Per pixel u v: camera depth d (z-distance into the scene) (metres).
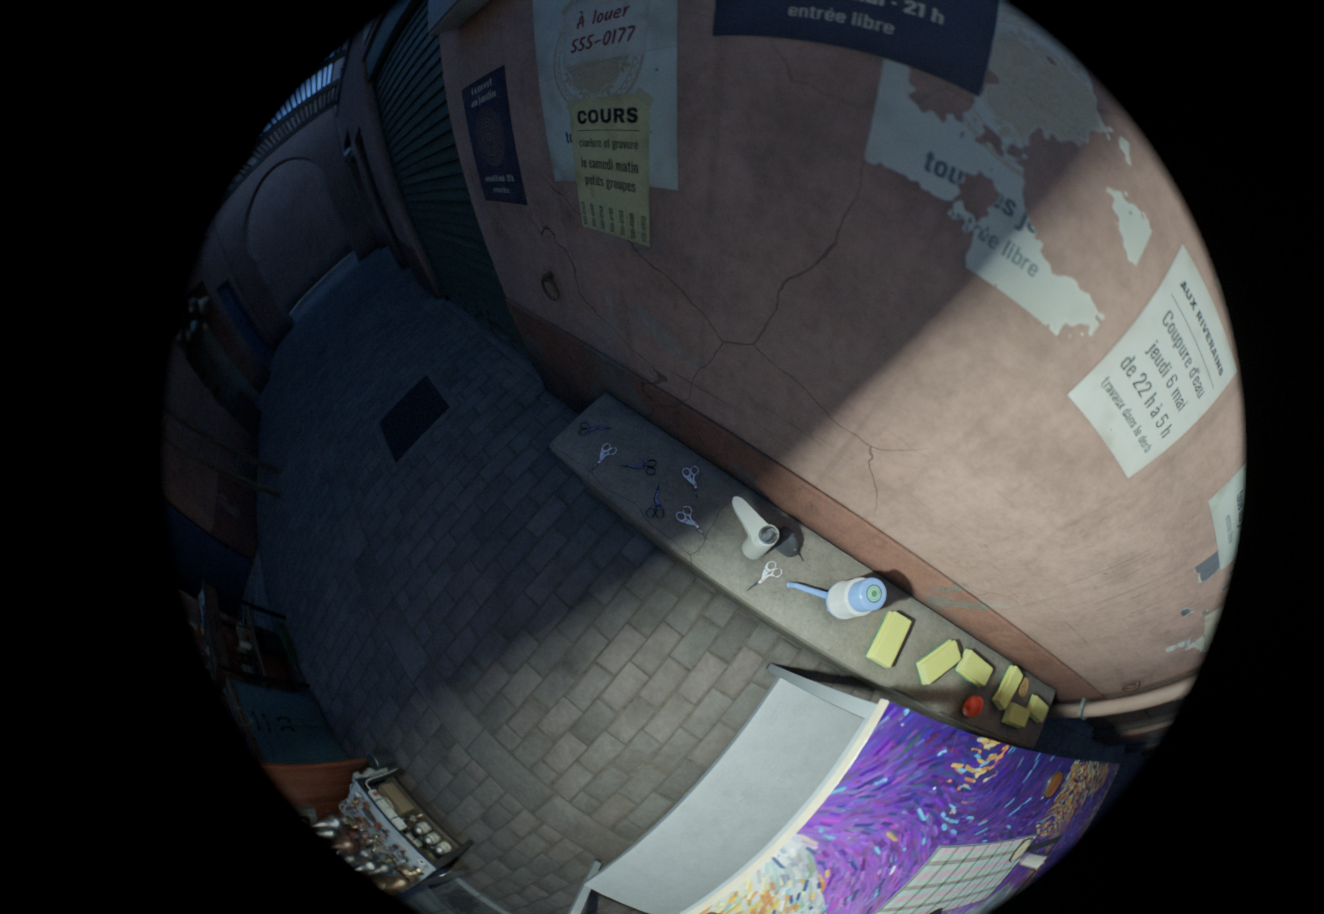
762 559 0.879
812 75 0.183
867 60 0.135
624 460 1.011
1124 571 0.229
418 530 1.229
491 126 0.434
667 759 0.873
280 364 1.951
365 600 0.989
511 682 0.964
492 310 1.686
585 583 1.209
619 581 1.224
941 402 0.409
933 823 0.208
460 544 1.228
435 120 0.547
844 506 0.764
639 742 0.902
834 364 0.501
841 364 0.492
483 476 1.406
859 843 0.219
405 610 1.025
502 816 0.597
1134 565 0.203
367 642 0.880
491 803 0.625
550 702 0.947
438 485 1.359
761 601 0.820
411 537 1.207
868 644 0.755
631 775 0.825
